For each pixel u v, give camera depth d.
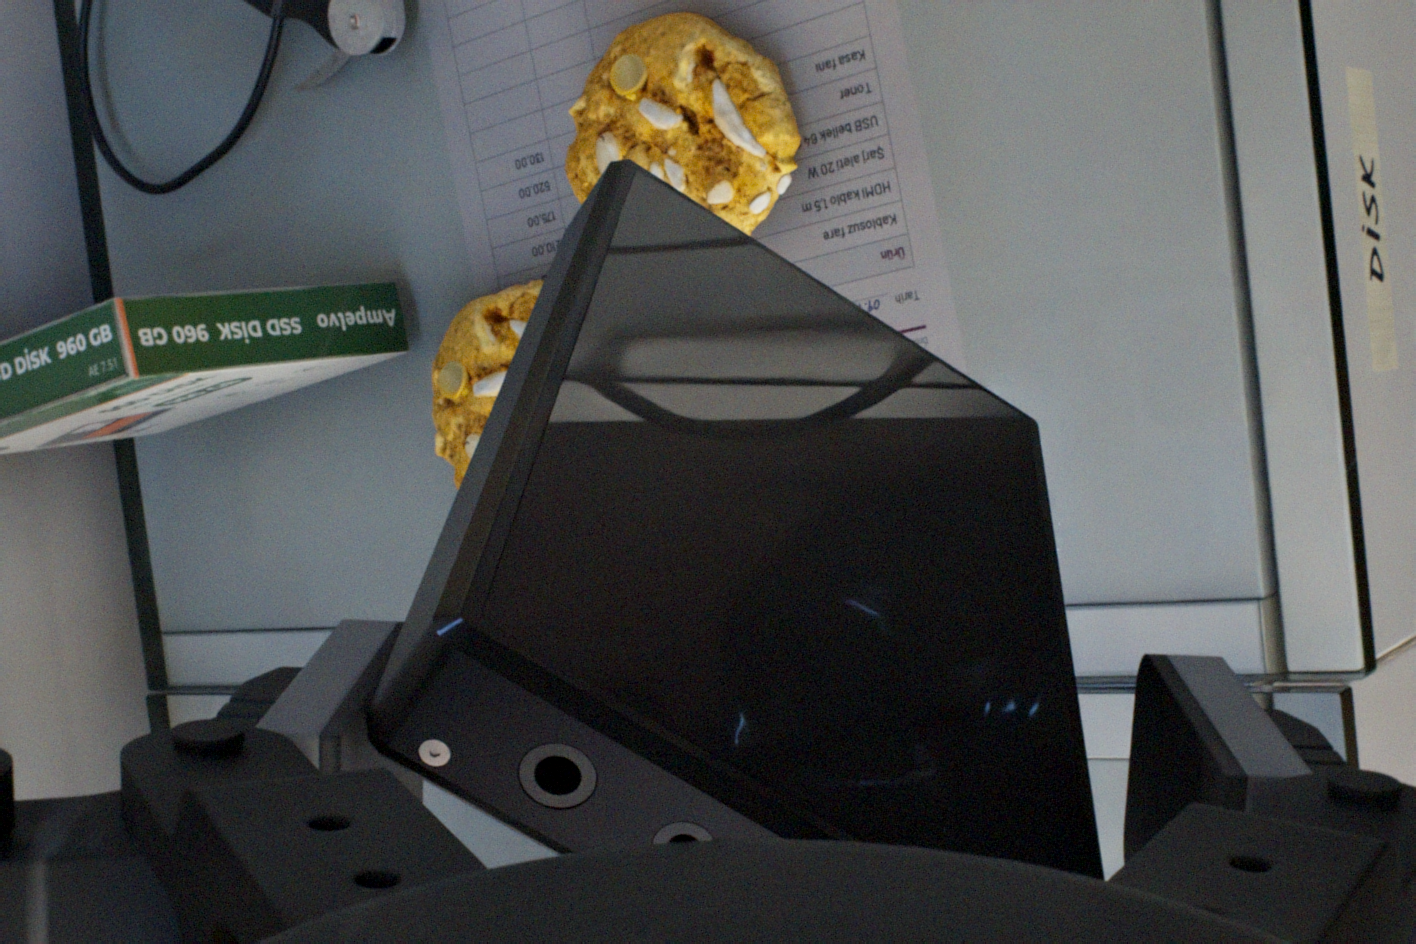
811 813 0.162
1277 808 0.141
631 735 0.158
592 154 0.531
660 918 0.055
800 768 0.167
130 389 0.525
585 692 0.157
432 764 0.159
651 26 0.518
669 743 0.159
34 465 0.690
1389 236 0.492
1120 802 0.493
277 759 0.143
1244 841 0.120
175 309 0.522
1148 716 0.182
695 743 0.161
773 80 0.504
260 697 0.174
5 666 0.676
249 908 0.111
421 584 0.177
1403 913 0.128
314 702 0.160
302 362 0.554
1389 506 0.480
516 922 0.056
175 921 0.141
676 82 0.511
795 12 0.516
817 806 0.164
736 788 0.160
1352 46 0.477
